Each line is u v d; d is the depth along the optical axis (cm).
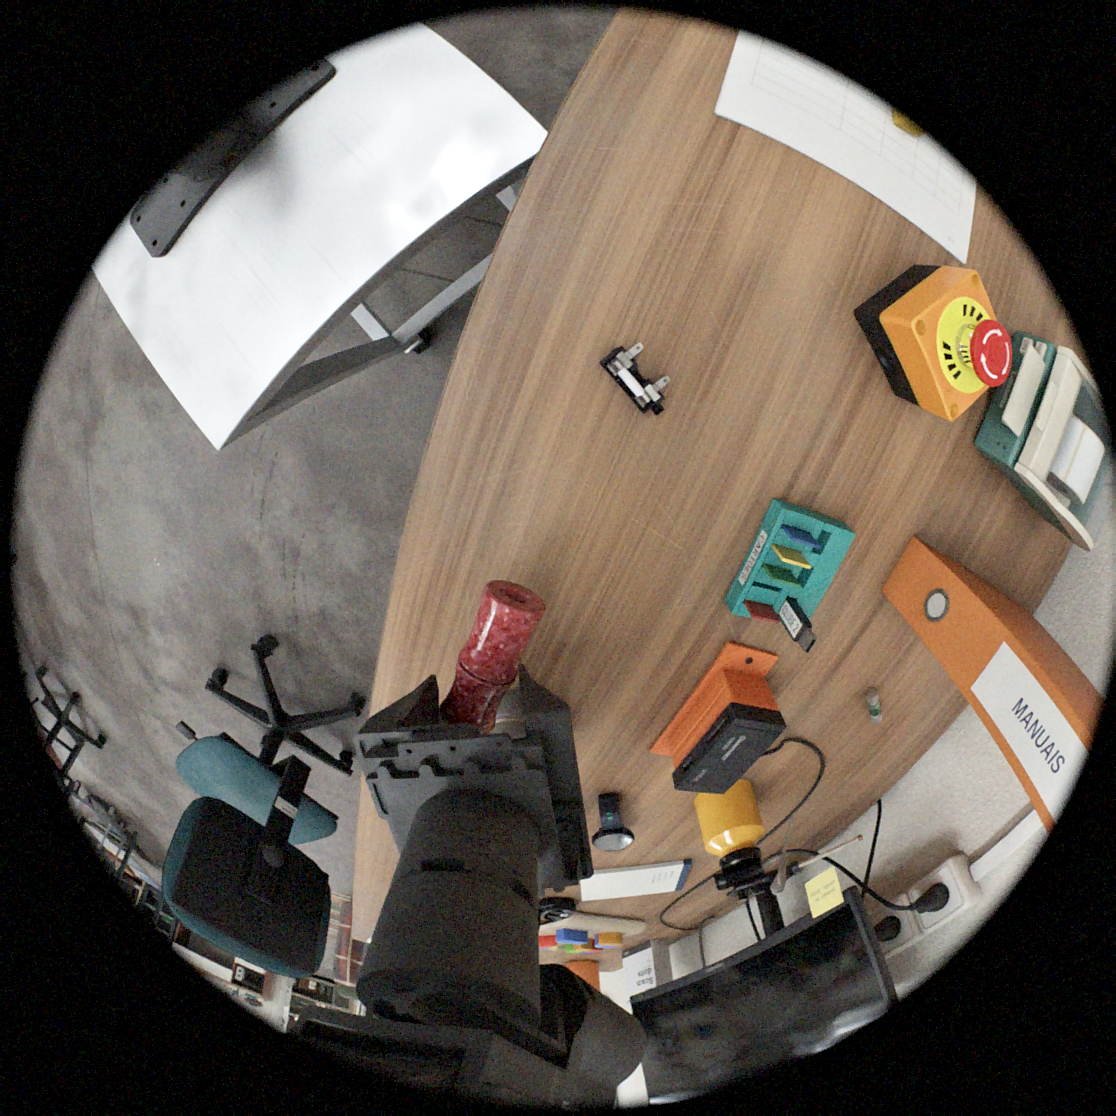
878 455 30.0
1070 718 15.0
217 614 123.8
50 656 135.9
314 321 28.1
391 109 20.6
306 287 26.8
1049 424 21.3
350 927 219.3
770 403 28.3
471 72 19.6
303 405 96.8
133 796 195.1
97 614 123.3
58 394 82.5
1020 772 17.4
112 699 146.9
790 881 66.3
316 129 20.5
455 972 9.4
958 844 39.9
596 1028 11.3
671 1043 46.4
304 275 26.3
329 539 113.4
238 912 63.1
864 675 40.7
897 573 34.1
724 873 39.9
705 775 36.1
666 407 28.4
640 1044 12.1
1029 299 22.4
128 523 106.9
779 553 30.2
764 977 40.9
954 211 19.9
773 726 33.7
